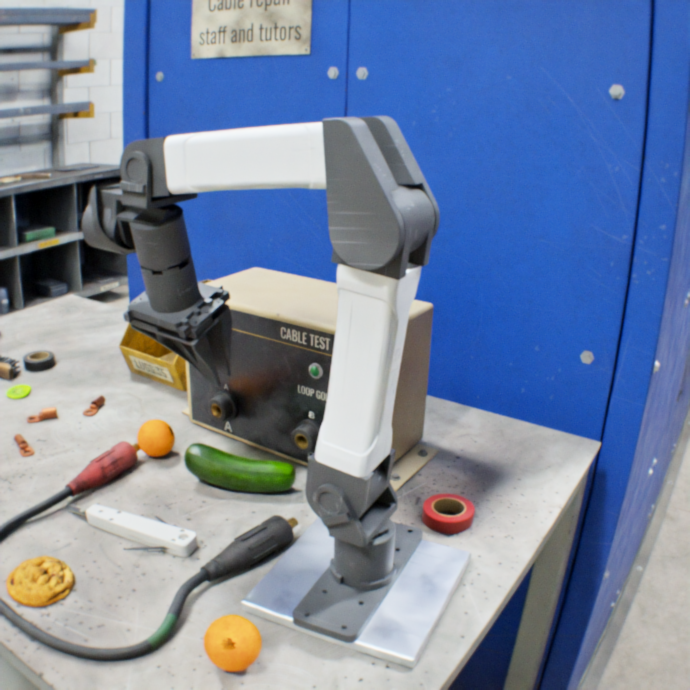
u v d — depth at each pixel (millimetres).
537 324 1126
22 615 644
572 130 1000
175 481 918
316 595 685
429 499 869
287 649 640
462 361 1222
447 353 1233
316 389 912
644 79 916
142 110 1450
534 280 1107
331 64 1185
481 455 1015
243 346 961
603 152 985
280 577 724
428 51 1084
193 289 742
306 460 959
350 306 603
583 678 1587
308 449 918
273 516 796
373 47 1133
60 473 914
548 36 972
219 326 769
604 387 1092
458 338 1213
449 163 1126
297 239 1336
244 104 1311
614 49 925
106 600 685
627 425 1089
